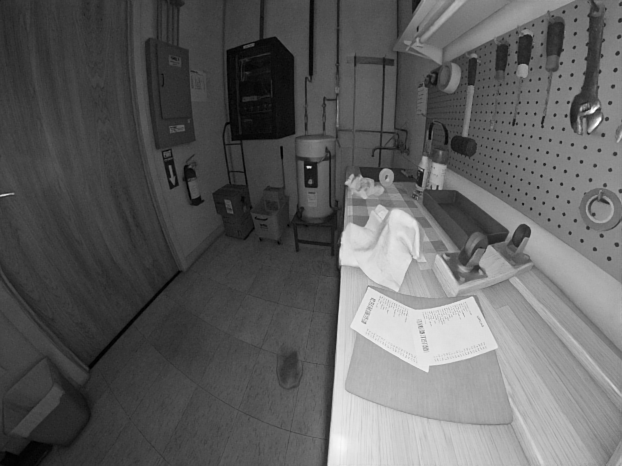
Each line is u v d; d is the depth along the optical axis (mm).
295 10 1264
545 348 85
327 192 1354
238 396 464
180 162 1051
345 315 207
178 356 507
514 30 225
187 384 418
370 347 161
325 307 997
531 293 148
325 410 477
